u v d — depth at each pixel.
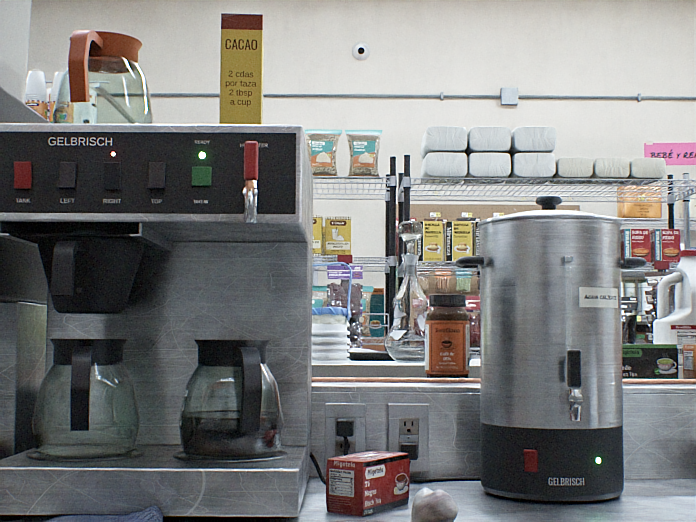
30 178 1.312
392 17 5.985
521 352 1.484
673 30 5.981
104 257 1.376
